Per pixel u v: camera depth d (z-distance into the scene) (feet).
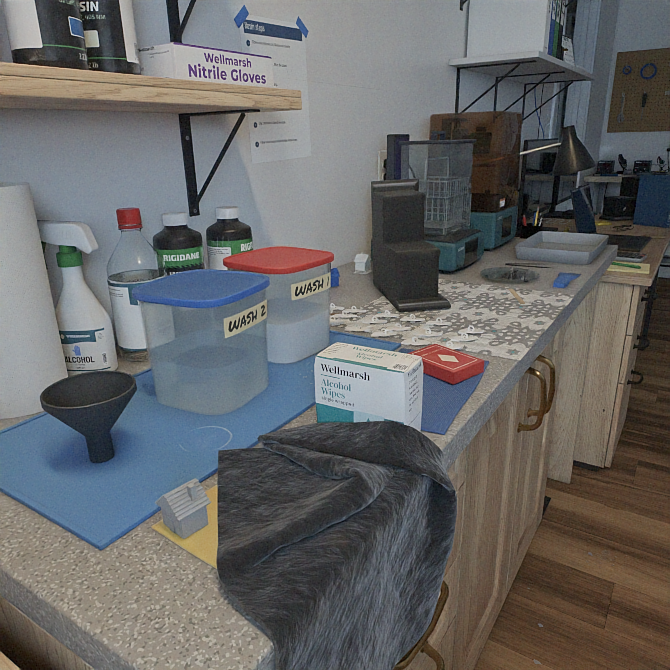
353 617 1.510
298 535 1.481
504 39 6.225
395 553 1.740
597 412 6.400
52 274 2.754
